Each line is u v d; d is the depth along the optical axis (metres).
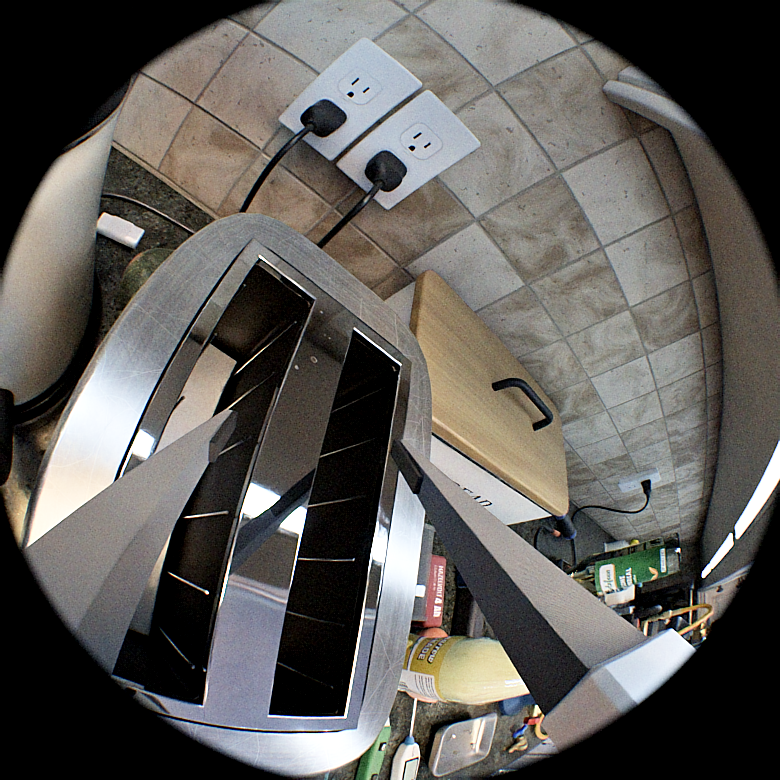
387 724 0.259
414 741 0.281
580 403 0.548
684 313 0.361
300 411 0.135
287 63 0.215
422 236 0.364
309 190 0.332
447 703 0.344
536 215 0.319
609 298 0.379
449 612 0.416
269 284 0.157
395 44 0.198
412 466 0.108
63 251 0.105
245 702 0.072
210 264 0.125
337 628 0.122
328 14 0.171
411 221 0.351
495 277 0.391
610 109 0.203
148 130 0.257
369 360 0.191
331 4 0.162
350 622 0.120
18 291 0.087
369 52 0.196
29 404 0.151
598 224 0.308
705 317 0.353
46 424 0.176
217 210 0.354
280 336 0.171
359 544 0.142
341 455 0.186
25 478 0.148
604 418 0.571
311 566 0.155
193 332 0.112
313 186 0.328
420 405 0.192
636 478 0.724
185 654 0.084
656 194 0.256
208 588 0.095
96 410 0.079
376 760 0.220
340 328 0.167
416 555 0.153
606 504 0.901
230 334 0.188
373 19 0.176
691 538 1.333
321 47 0.202
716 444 0.591
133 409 0.089
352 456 0.179
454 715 0.341
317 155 0.299
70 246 0.110
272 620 0.095
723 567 0.565
